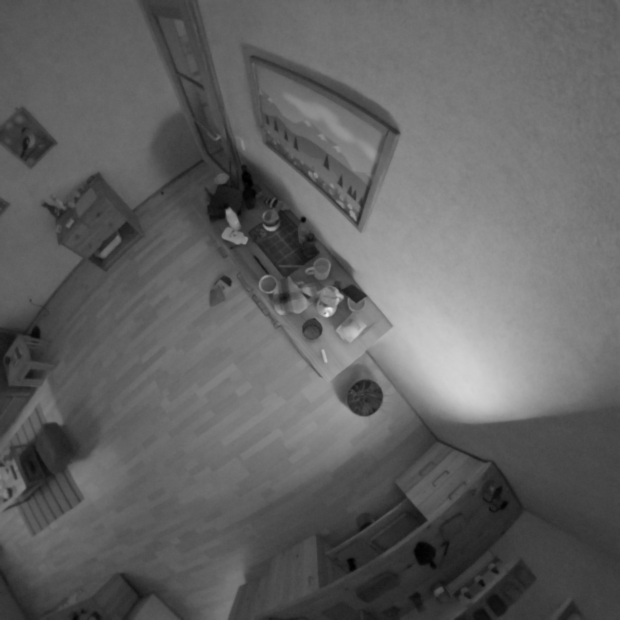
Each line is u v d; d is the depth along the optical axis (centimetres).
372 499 185.0
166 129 188.7
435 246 67.2
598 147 16.2
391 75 36.7
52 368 198.8
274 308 131.6
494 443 100.8
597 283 27.1
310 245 126.2
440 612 73.4
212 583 155.8
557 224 30.0
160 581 150.6
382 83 40.1
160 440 193.3
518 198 34.8
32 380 178.3
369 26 29.0
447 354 99.0
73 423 190.0
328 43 38.9
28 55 55.2
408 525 150.1
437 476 144.9
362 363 212.1
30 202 127.4
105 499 172.2
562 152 21.4
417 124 42.7
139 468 185.1
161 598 142.9
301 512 182.1
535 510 87.5
